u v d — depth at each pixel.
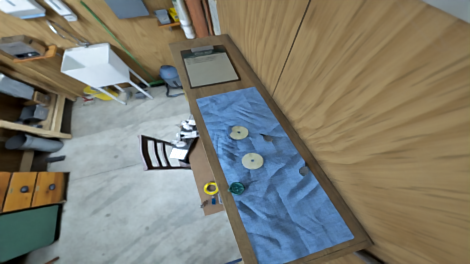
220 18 0.511
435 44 0.092
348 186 0.234
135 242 1.512
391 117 0.133
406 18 0.099
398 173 0.149
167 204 1.671
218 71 0.416
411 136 0.125
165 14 1.542
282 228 0.242
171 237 1.526
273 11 0.227
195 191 1.730
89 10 1.420
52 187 1.603
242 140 0.318
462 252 0.125
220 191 0.272
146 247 1.491
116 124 2.183
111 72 1.693
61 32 1.546
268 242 0.234
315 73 0.199
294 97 0.274
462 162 0.103
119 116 2.249
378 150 0.159
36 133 1.863
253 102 0.366
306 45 0.193
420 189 0.136
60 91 2.214
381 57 0.122
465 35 0.081
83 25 1.539
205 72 0.416
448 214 0.124
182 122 1.198
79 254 1.474
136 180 1.801
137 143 2.032
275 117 0.344
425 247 0.155
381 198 0.182
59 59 1.800
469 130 0.094
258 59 0.355
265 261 0.224
